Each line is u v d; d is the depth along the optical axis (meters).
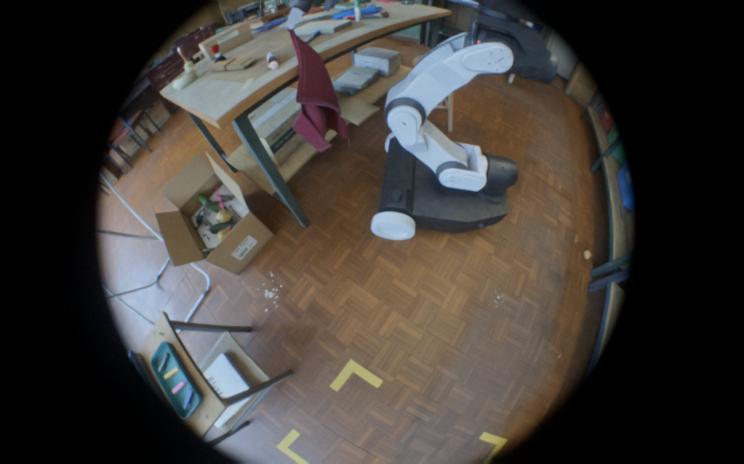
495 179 0.804
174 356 0.341
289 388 0.741
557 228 0.997
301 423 0.662
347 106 1.186
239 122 0.475
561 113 1.568
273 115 0.921
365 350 0.815
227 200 0.971
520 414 0.585
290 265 1.003
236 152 1.099
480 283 0.909
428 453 0.566
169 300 0.920
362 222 1.088
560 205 1.065
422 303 0.892
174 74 1.665
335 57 0.615
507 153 1.271
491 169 0.788
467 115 1.465
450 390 0.705
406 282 0.939
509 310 0.835
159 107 1.754
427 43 2.158
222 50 0.661
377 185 1.186
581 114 1.526
